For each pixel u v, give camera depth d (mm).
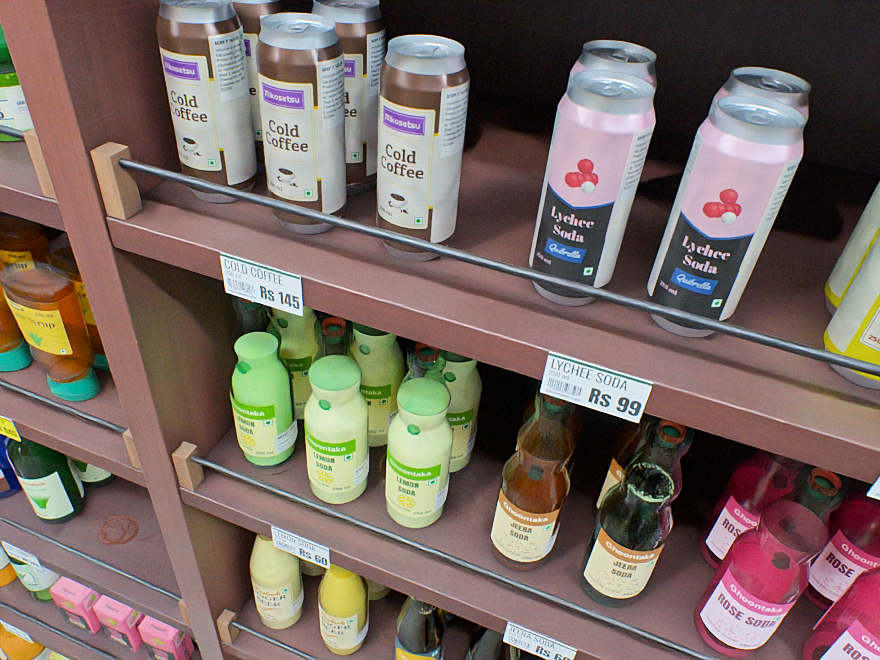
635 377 382
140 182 494
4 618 1184
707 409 378
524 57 683
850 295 380
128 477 687
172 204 491
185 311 589
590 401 404
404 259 455
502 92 711
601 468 718
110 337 550
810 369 399
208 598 789
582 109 354
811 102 612
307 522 640
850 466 365
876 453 354
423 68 374
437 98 381
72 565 919
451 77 380
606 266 410
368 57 456
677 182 582
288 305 452
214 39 422
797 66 600
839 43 579
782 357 406
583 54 409
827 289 441
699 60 626
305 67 396
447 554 577
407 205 423
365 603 815
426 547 580
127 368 568
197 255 459
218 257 452
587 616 588
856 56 580
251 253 449
